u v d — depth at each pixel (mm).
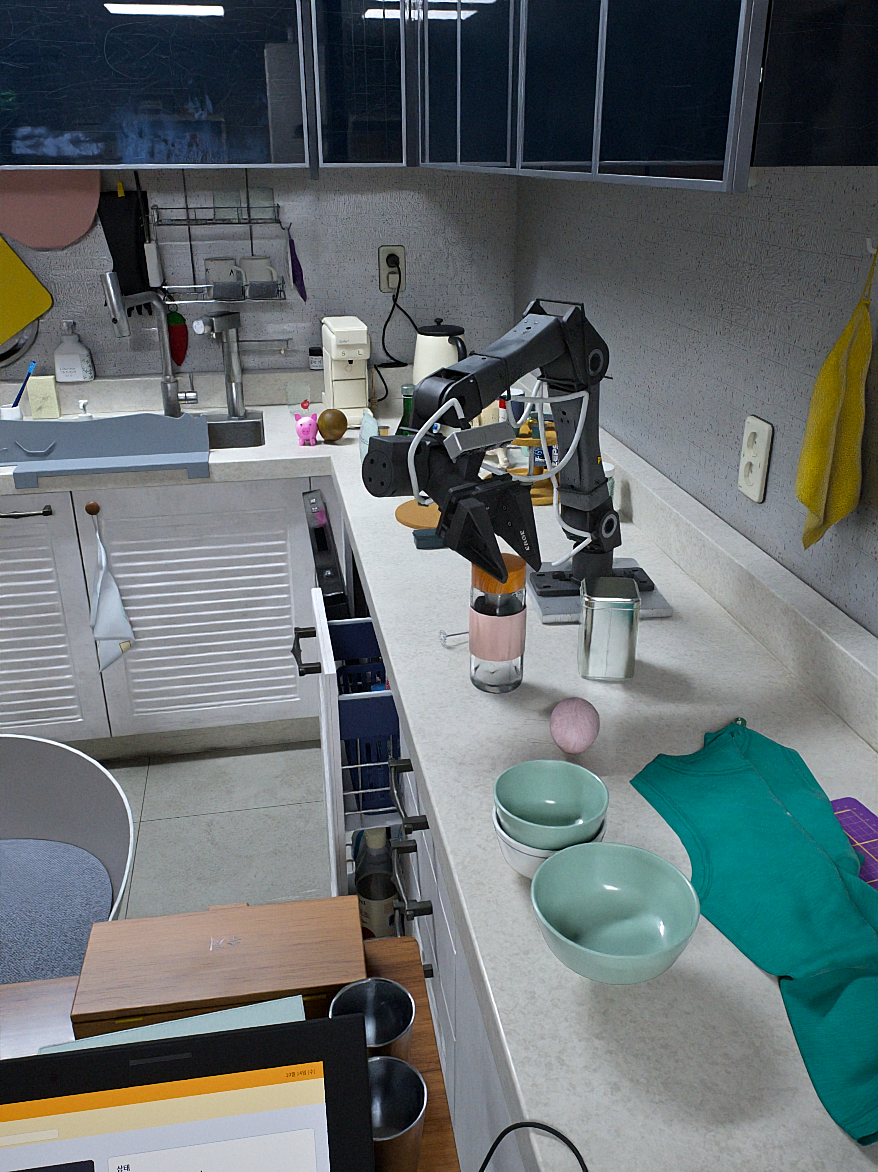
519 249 2733
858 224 1209
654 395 1876
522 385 2584
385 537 1811
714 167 853
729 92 817
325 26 2171
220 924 947
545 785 994
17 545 2277
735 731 1166
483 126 1650
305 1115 580
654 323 1849
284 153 2259
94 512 2244
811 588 1374
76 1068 561
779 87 807
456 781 1109
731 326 1551
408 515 1890
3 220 2462
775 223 1398
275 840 2298
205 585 2400
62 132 2160
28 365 2660
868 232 1190
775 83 805
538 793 995
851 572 1281
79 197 2471
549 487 2053
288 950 915
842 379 1196
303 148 2262
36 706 2448
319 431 2375
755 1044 781
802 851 940
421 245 2723
